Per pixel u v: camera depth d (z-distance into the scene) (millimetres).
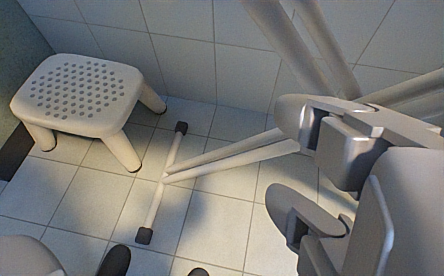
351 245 59
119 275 681
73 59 807
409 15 556
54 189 821
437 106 292
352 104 104
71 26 795
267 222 775
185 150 894
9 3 729
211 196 814
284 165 869
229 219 779
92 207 794
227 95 931
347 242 109
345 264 62
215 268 712
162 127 941
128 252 717
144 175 847
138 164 835
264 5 197
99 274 665
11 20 743
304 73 247
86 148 895
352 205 802
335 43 328
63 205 796
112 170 855
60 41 866
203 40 735
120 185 830
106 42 824
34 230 759
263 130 937
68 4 724
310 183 837
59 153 885
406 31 589
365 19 584
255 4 196
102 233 756
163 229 763
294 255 730
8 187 824
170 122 952
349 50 663
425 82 314
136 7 685
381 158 55
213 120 958
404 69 678
